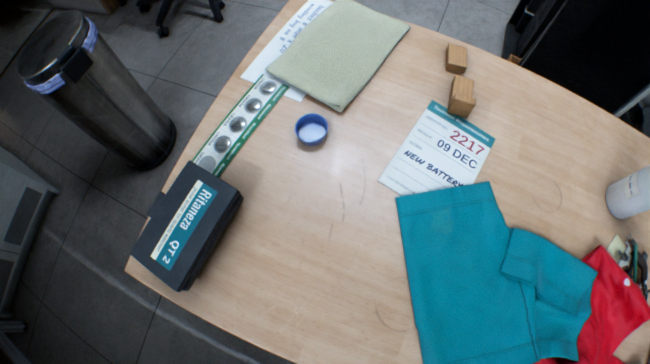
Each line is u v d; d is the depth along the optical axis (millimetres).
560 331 328
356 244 361
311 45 438
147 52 1349
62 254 997
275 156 388
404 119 418
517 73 464
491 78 455
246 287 336
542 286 347
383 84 434
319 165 388
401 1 1548
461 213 377
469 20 1541
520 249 362
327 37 445
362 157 396
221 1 1424
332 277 347
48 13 1470
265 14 1457
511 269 352
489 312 341
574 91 1049
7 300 861
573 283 351
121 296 980
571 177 410
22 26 1434
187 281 302
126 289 991
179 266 292
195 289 329
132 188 1120
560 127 437
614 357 326
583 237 382
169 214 308
